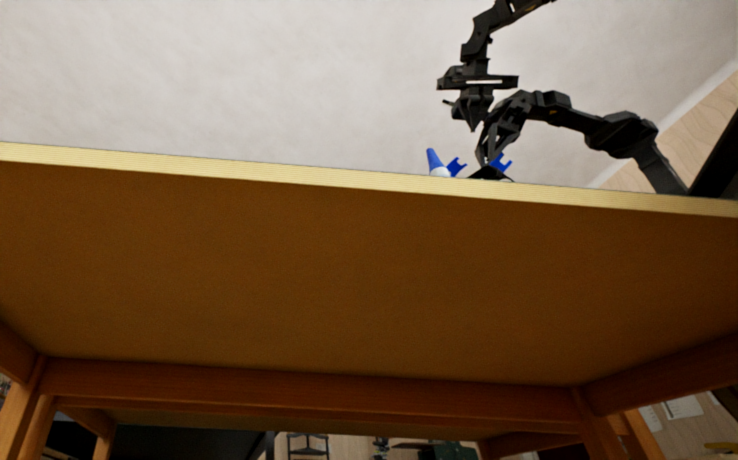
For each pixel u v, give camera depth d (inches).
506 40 81.96
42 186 14.54
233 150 109.60
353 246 17.01
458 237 16.20
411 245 16.79
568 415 31.49
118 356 30.57
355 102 95.51
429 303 21.20
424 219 15.31
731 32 79.03
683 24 78.12
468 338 25.02
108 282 20.56
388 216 15.24
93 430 45.94
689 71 86.03
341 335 25.38
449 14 78.18
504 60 85.51
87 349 29.47
